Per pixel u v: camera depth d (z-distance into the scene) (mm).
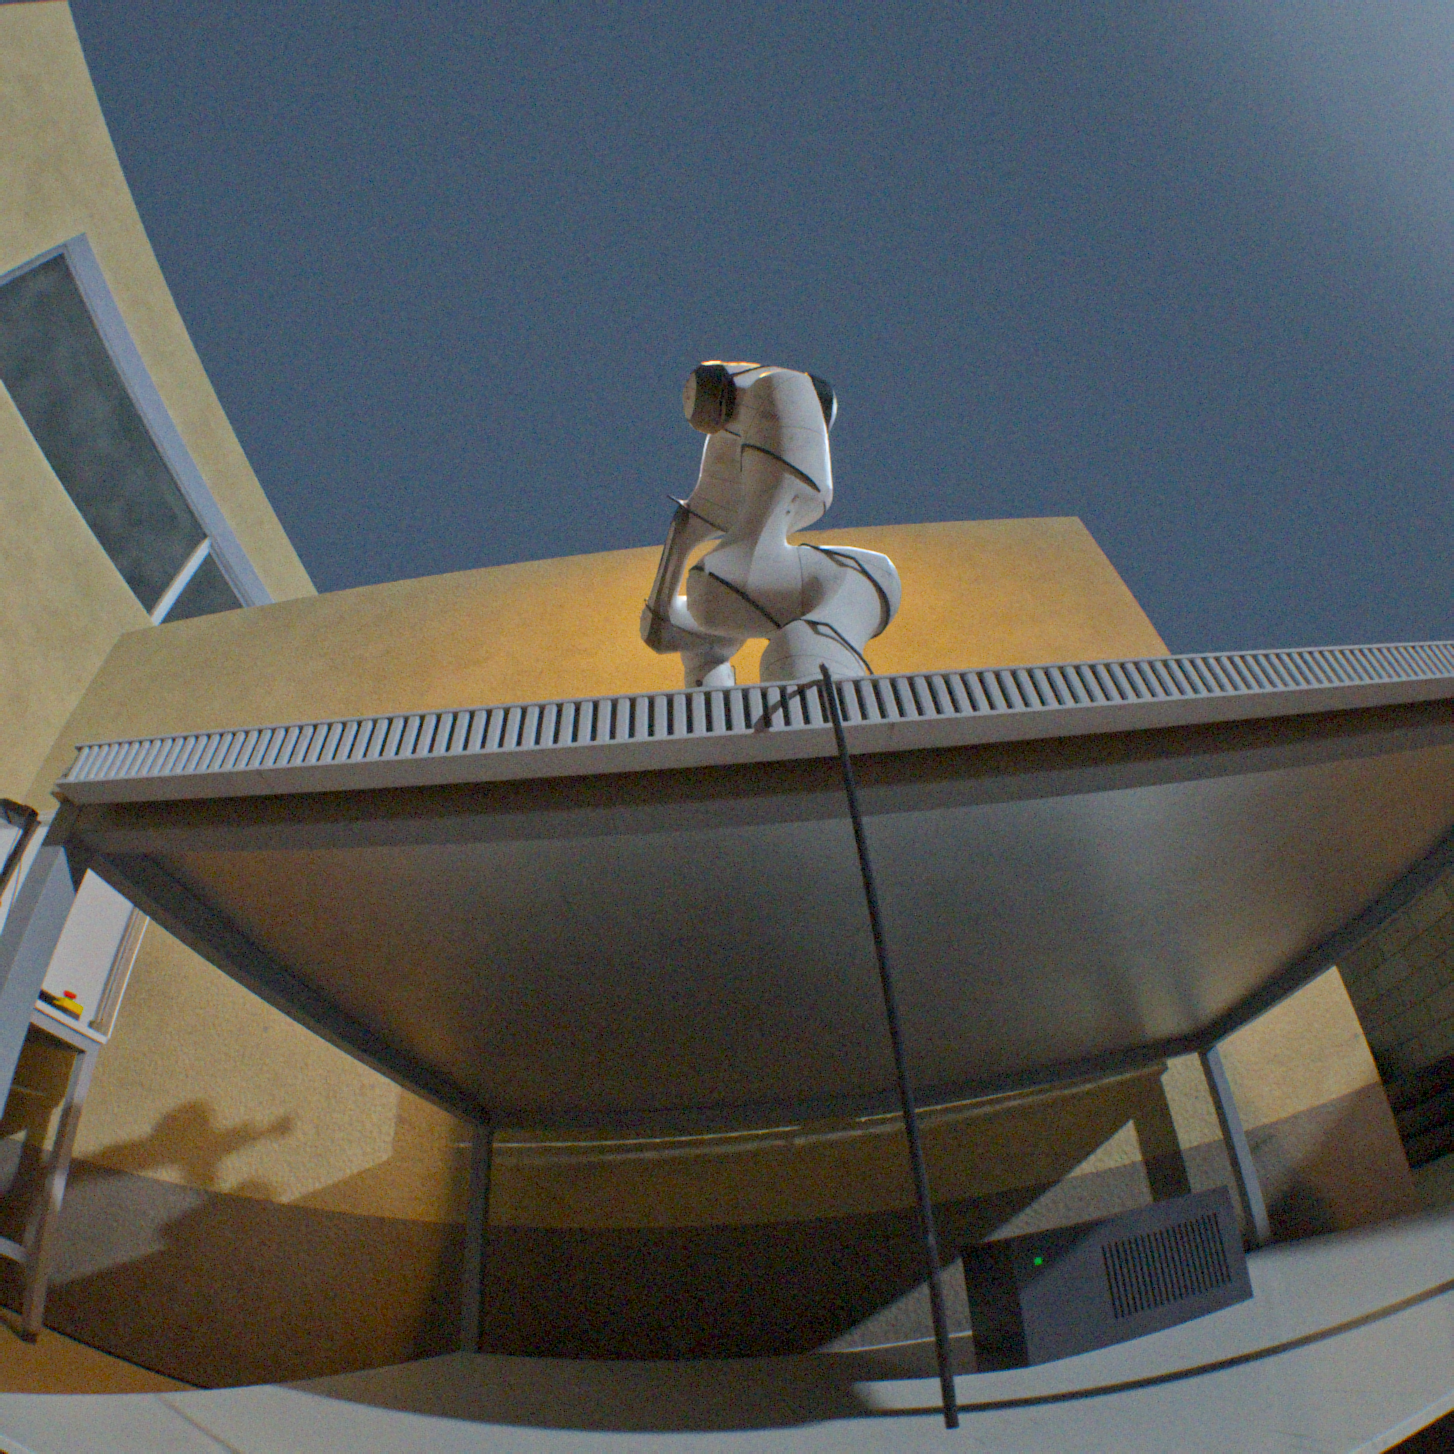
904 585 2610
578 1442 517
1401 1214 1043
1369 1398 235
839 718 423
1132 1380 487
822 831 576
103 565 2866
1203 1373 433
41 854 466
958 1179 1336
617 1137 1468
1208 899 765
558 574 2841
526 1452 471
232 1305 1186
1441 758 573
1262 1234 1057
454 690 2456
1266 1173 1207
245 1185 1388
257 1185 1390
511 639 2604
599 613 2652
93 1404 318
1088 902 728
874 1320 1165
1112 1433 362
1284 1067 1355
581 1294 1242
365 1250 1300
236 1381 1063
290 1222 1334
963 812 568
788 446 820
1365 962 3996
